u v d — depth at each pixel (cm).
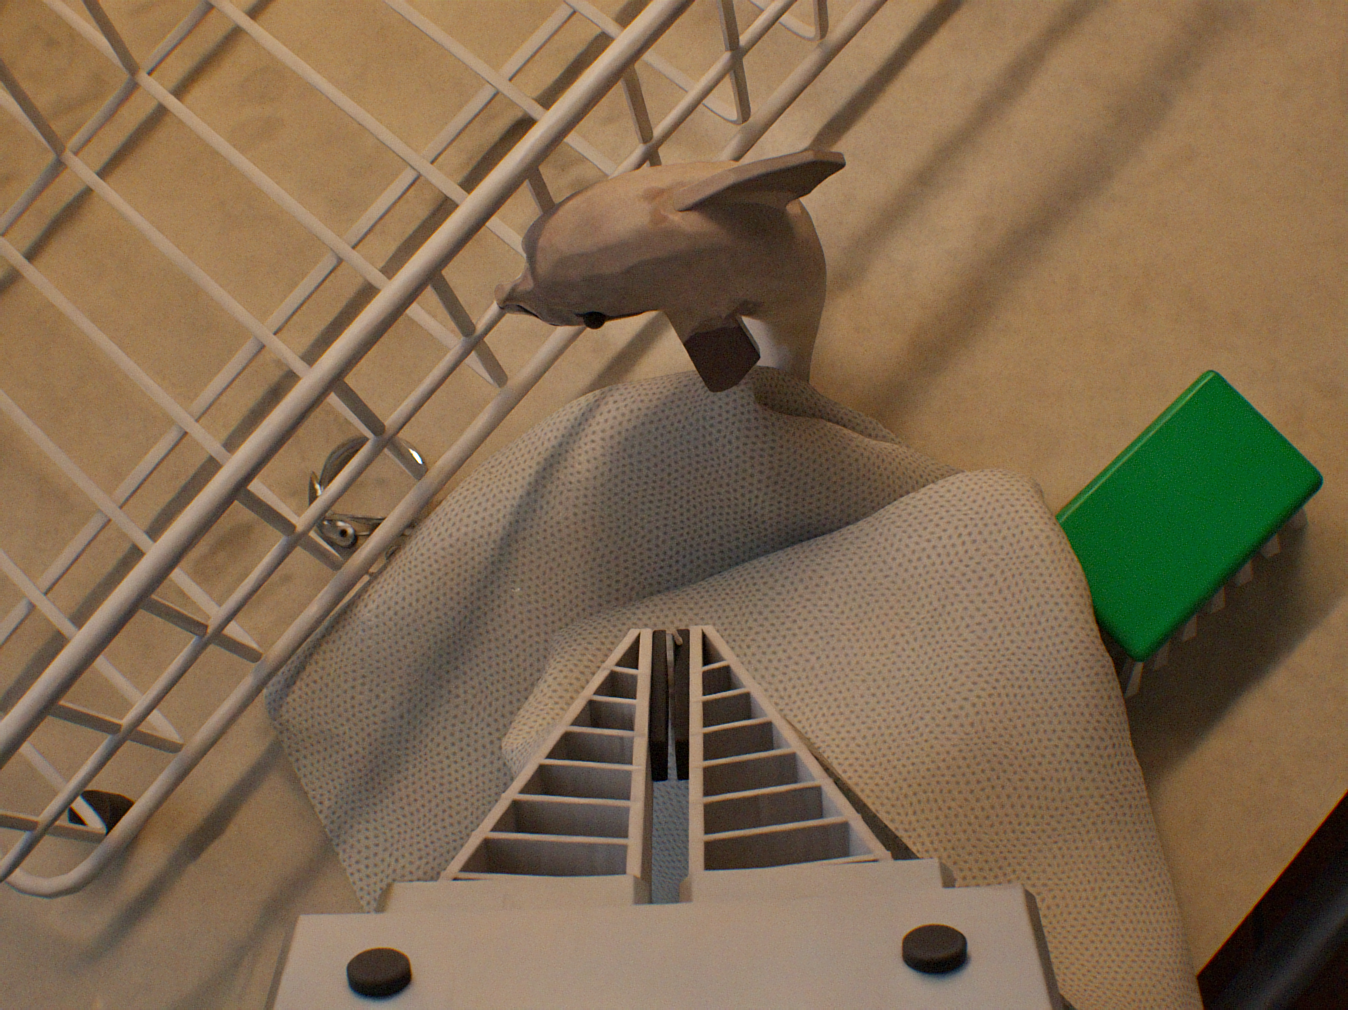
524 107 55.6
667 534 52.6
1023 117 56.0
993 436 53.9
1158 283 54.3
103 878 54.3
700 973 19.5
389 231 57.8
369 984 19.3
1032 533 49.3
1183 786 51.0
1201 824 50.7
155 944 53.6
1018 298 54.8
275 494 56.3
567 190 57.3
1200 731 51.3
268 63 59.7
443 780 53.4
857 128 56.6
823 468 51.4
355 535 55.2
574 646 50.8
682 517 52.3
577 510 52.3
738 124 54.1
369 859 53.2
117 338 58.2
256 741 54.6
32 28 61.3
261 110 59.3
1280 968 68.4
